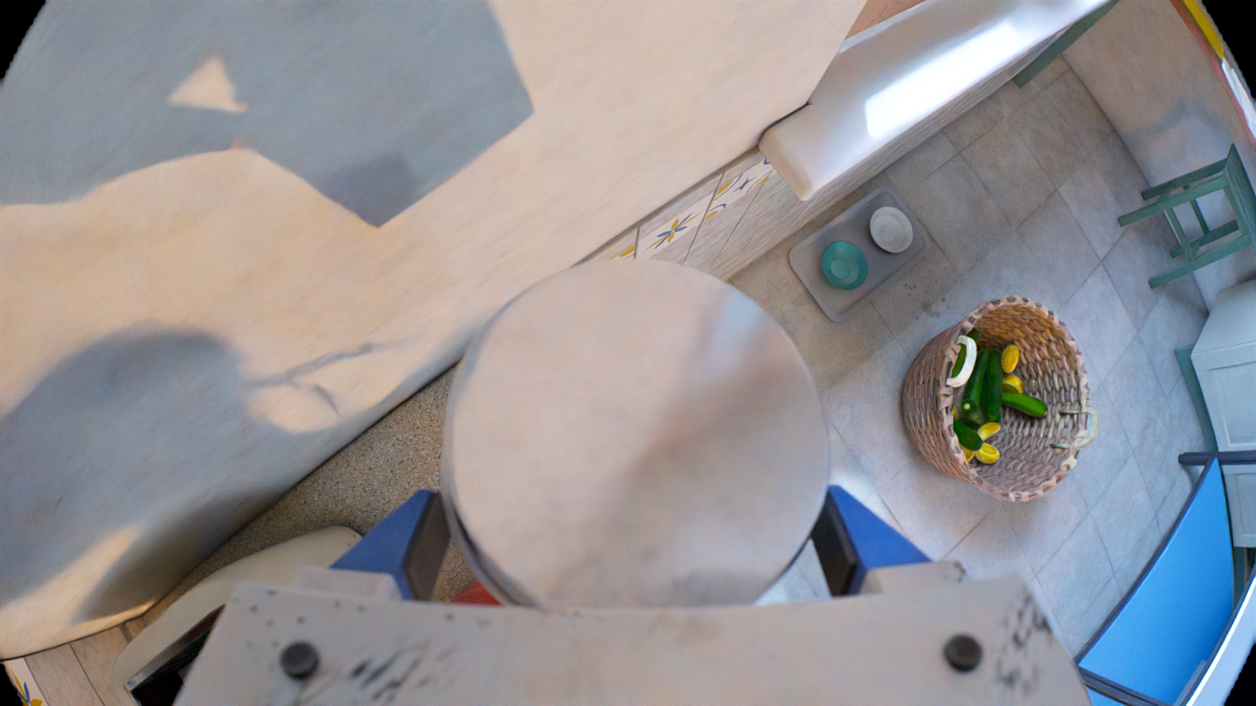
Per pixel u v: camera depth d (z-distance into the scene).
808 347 1.454
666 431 0.120
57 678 0.292
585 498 0.112
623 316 0.128
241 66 0.119
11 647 0.214
